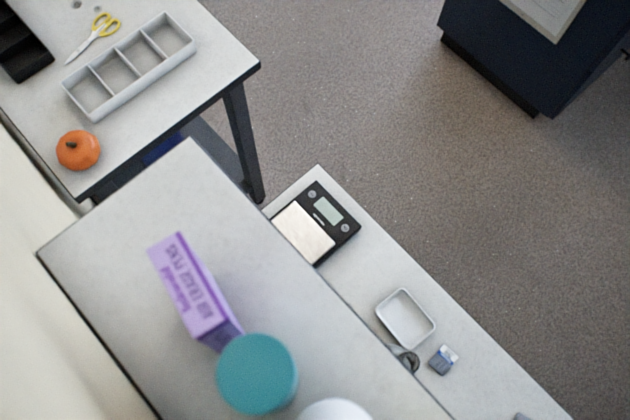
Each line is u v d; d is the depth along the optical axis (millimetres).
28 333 371
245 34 2355
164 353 518
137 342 521
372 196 2094
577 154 2156
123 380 496
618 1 1562
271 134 2187
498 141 2176
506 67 2102
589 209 2075
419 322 1036
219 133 2188
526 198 2091
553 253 2015
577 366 1874
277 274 545
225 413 499
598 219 2061
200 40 1266
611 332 1914
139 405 481
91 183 1140
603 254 2013
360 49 2329
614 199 2089
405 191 2101
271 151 2160
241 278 543
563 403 1832
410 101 2240
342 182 2114
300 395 505
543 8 1775
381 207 2078
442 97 2246
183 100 1210
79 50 1250
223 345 461
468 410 985
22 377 309
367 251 1089
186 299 386
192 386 507
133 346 520
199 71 1236
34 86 1222
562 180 2117
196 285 389
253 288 540
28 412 283
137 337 523
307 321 528
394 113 2220
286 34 2355
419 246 2024
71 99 1211
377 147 2167
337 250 1090
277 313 531
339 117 2214
